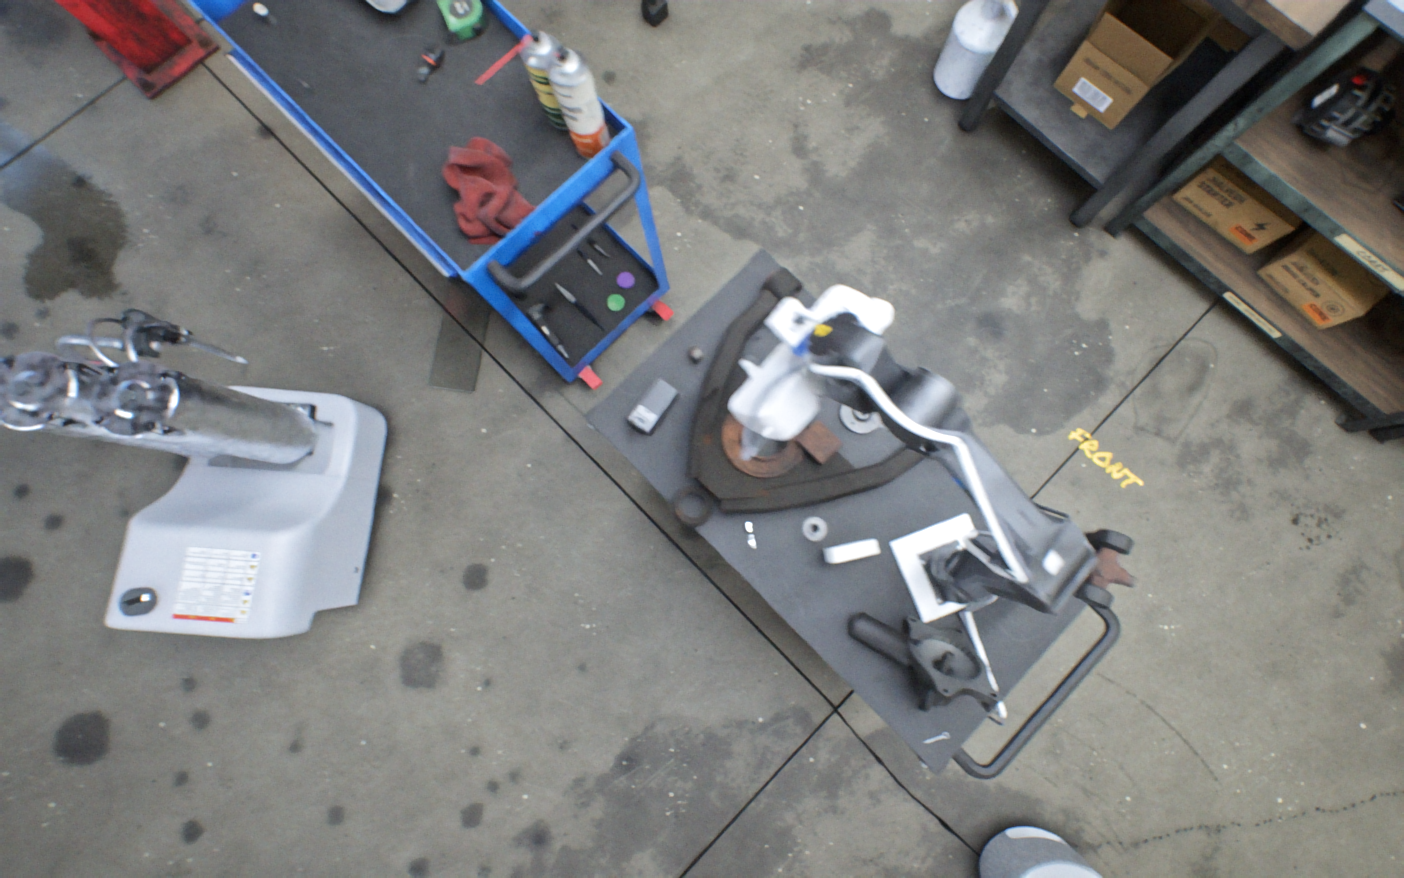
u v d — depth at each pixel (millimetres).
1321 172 1635
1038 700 1917
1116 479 2018
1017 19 1762
